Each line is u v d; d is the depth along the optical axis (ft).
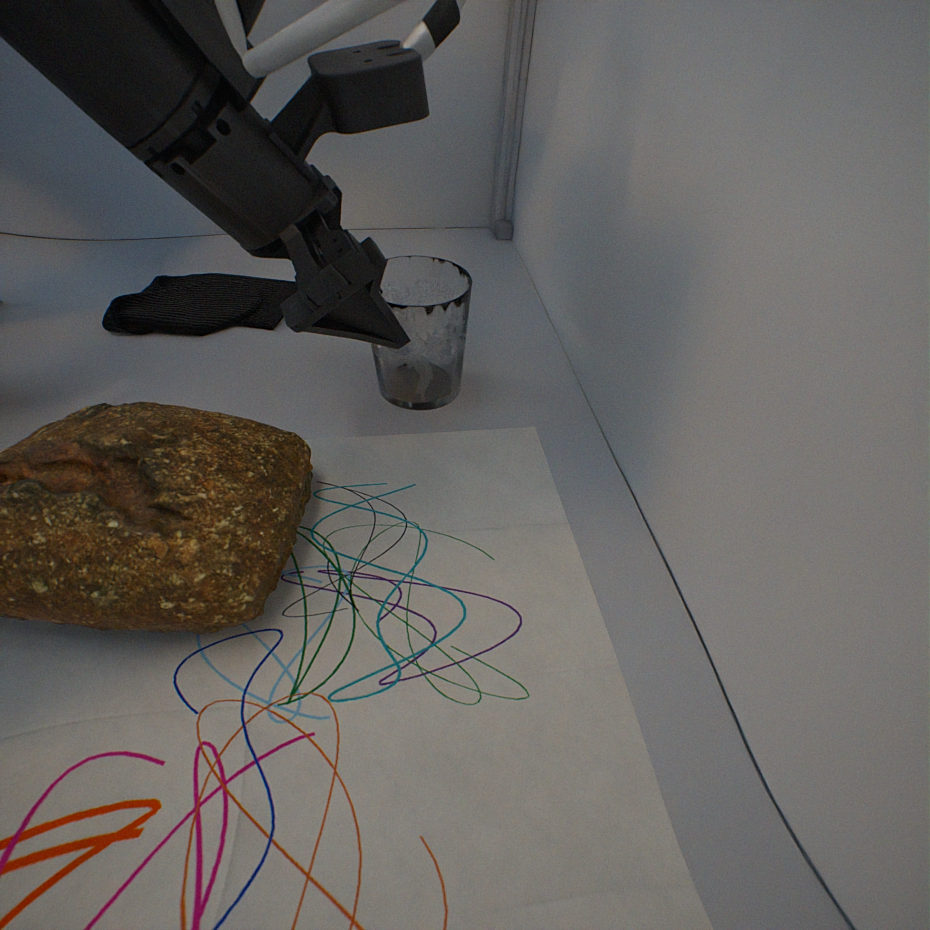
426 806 0.707
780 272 0.633
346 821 0.689
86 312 1.527
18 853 0.678
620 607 0.932
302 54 0.660
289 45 0.651
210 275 1.671
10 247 1.773
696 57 0.770
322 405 1.274
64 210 1.782
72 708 0.772
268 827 0.680
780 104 0.619
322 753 0.748
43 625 0.858
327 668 0.835
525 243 1.796
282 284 1.642
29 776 0.721
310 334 1.480
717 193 0.736
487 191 1.922
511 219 1.957
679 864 0.673
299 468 0.959
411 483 1.110
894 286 0.490
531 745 0.769
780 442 0.669
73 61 0.636
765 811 0.719
